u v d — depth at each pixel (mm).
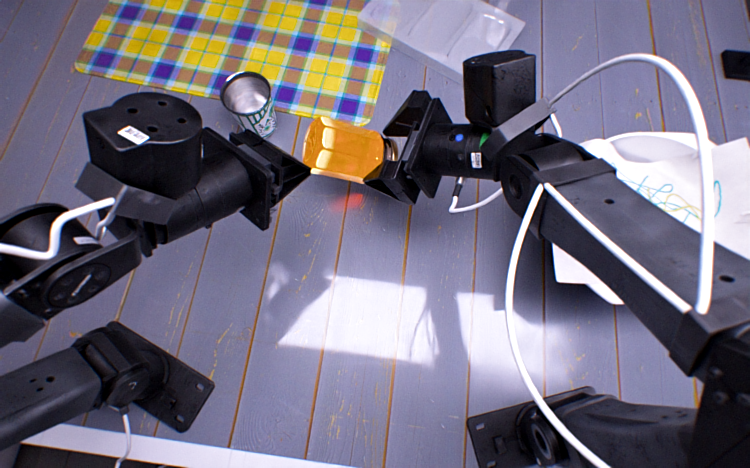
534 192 326
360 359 587
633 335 599
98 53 762
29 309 281
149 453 551
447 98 734
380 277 627
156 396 562
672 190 570
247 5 801
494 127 389
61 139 706
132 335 588
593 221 281
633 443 300
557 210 308
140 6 800
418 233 650
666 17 795
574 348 593
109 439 556
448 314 608
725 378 192
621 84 744
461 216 660
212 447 553
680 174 576
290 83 740
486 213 661
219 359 587
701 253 195
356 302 614
